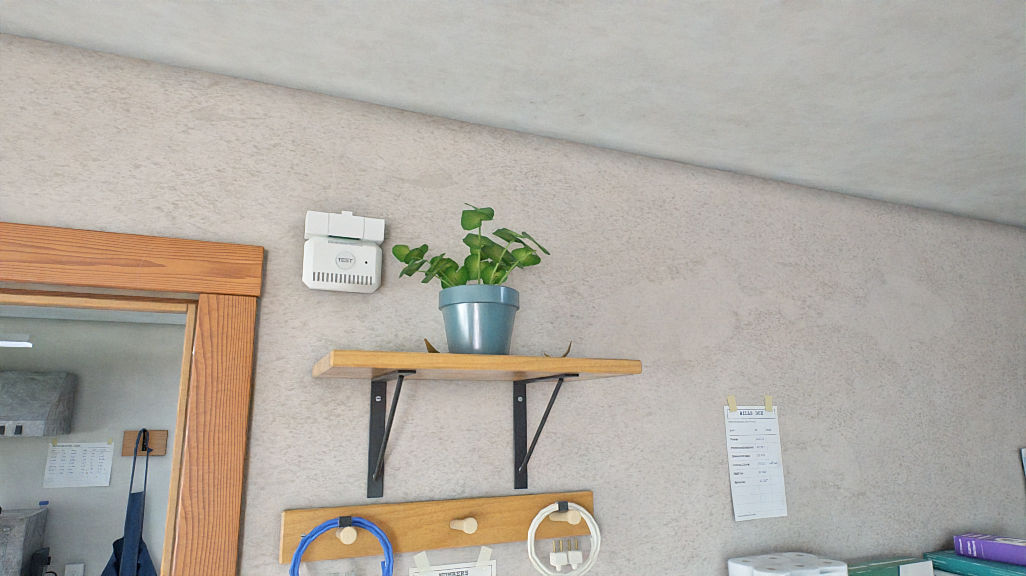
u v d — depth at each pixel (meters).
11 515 2.689
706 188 1.297
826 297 1.378
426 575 0.916
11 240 0.777
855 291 1.421
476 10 0.799
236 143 0.930
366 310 0.959
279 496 0.859
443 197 1.050
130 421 3.182
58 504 2.997
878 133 1.159
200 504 0.805
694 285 1.232
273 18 0.811
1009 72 0.956
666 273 1.210
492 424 1.005
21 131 0.821
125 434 3.147
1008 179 1.393
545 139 1.157
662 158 1.262
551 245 1.117
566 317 1.100
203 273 0.859
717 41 0.870
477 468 0.980
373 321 0.960
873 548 1.286
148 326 3.299
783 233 1.363
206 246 0.867
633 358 1.140
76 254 0.802
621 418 1.104
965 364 1.530
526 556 0.984
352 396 0.925
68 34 0.840
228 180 0.915
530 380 0.968
